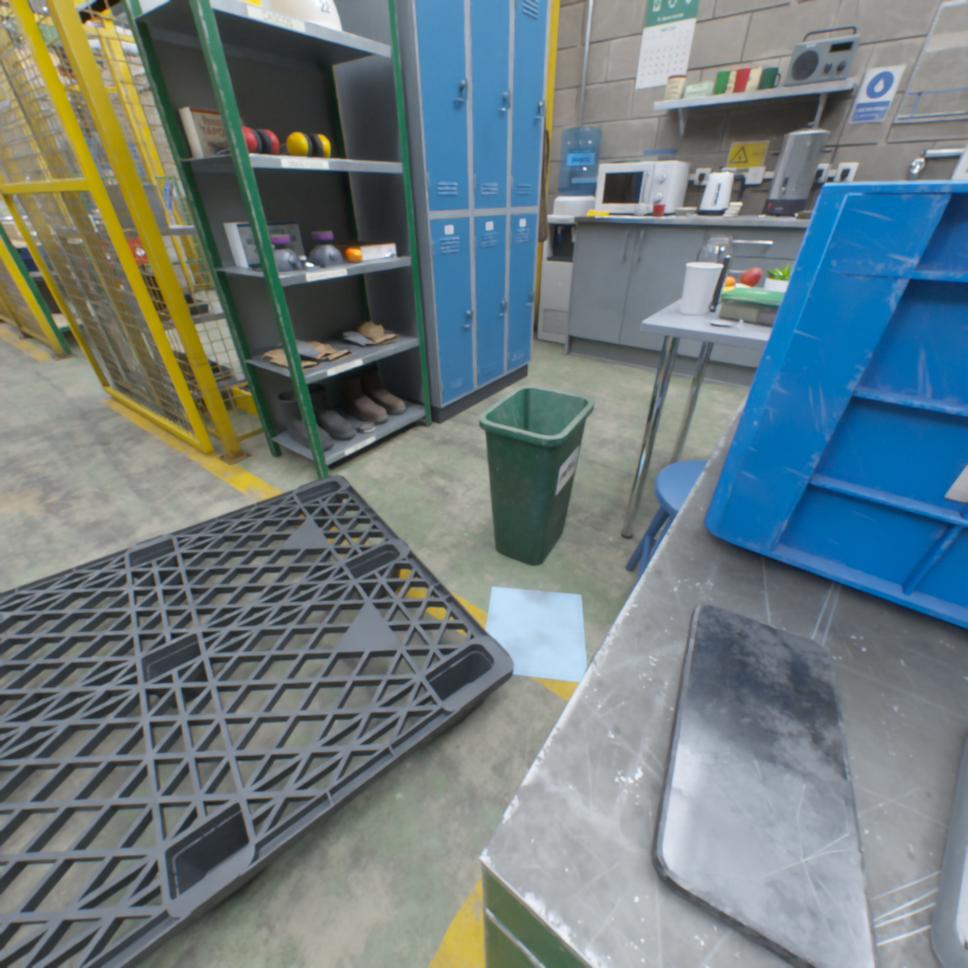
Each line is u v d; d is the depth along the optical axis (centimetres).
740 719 20.3
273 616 108.8
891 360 21.8
